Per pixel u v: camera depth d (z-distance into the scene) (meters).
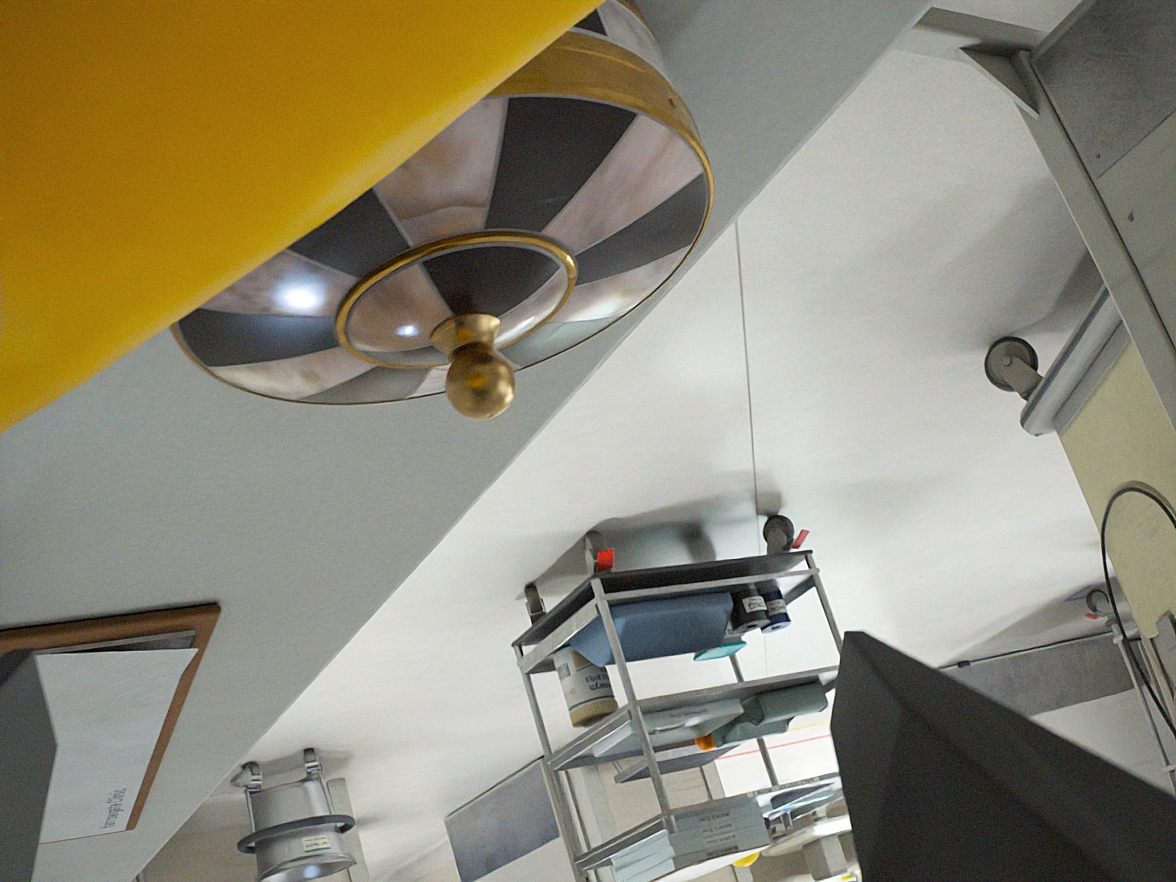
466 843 5.877
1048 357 3.006
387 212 0.158
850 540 3.858
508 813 5.579
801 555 3.398
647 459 2.887
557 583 3.467
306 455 0.272
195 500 0.276
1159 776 6.441
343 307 0.170
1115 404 2.461
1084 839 0.073
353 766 4.684
